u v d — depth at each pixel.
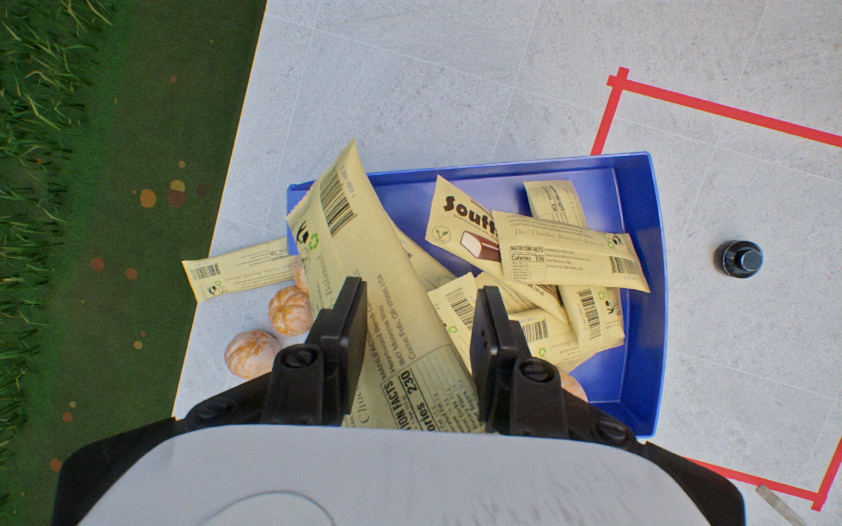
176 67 1.234
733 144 0.524
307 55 0.533
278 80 0.538
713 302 0.546
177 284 1.306
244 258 0.546
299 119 0.542
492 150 0.537
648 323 0.373
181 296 1.309
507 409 0.108
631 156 0.338
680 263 0.543
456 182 0.404
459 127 0.535
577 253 0.331
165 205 1.280
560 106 0.528
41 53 1.243
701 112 0.522
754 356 0.552
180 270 1.301
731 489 0.085
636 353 0.396
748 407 0.560
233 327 0.576
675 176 0.531
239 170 0.552
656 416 0.353
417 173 0.349
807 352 0.549
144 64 1.237
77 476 0.077
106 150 1.269
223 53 1.225
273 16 0.529
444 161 0.541
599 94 0.524
